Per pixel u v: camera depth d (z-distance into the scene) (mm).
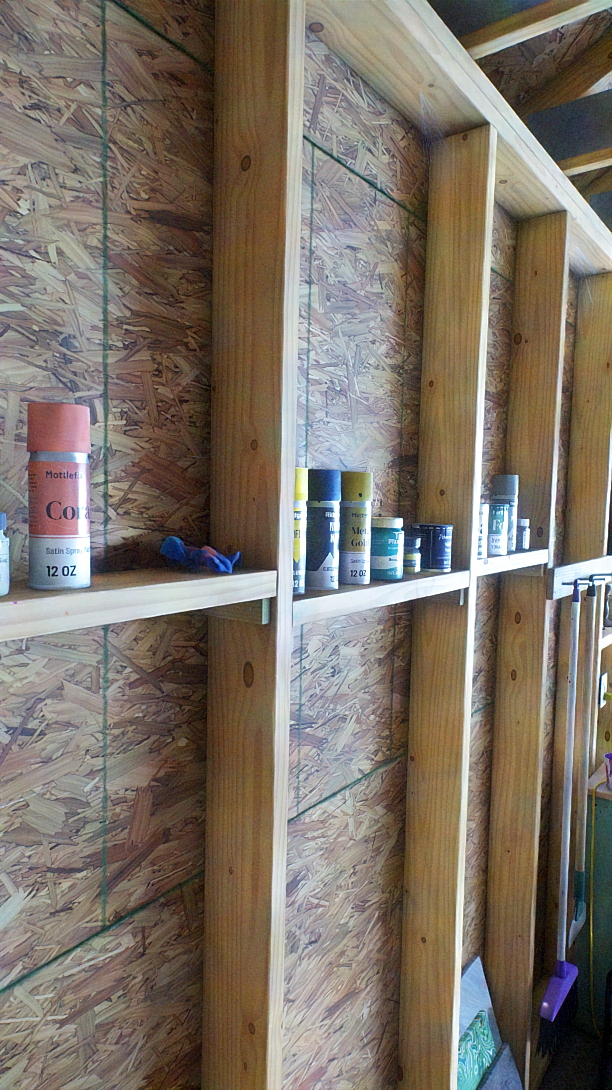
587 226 2049
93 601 749
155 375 975
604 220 2352
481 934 2130
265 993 1052
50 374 846
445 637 1587
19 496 824
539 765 2029
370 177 1374
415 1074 1693
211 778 1100
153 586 815
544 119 1865
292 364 994
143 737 1001
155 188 955
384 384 1469
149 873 1028
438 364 1565
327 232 1274
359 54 1255
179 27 971
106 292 901
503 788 2088
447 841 1610
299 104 969
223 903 1097
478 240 1496
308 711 1325
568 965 2158
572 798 2570
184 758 1070
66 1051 933
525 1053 2091
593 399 2458
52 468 747
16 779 846
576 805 2563
